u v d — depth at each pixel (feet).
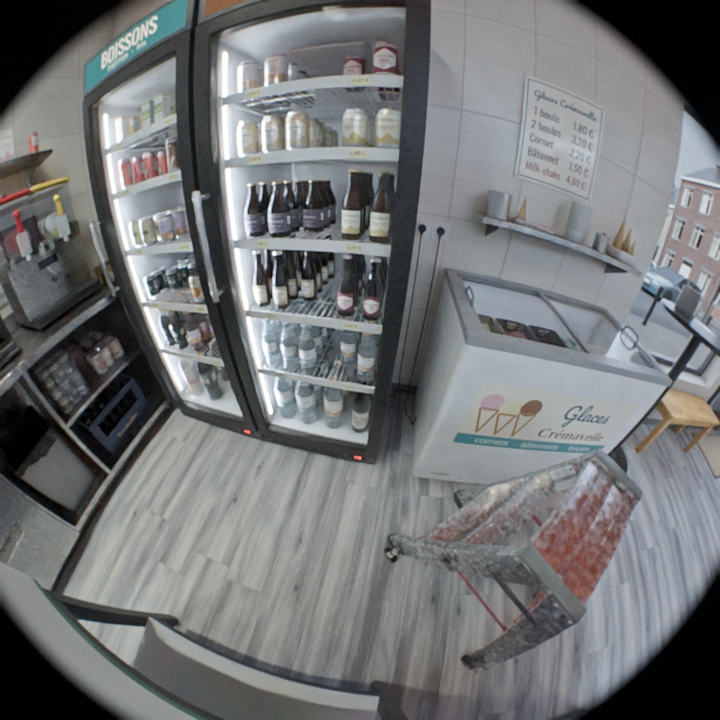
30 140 1.152
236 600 2.426
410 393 5.664
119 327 3.681
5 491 1.191
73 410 2.635
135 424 4.001
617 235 2.442
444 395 2.858
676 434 4.058
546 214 2.901
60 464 2.305
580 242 2.620
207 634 1.947
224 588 2.529
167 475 3.784
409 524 3.472
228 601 2.392
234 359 3.278
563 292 3.529
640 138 1.483
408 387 5.535
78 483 2.611
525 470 3.365
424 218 3.476
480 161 2.745
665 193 1.762
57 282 2.371
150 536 2.872
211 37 0.935
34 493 1.870
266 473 4.081
